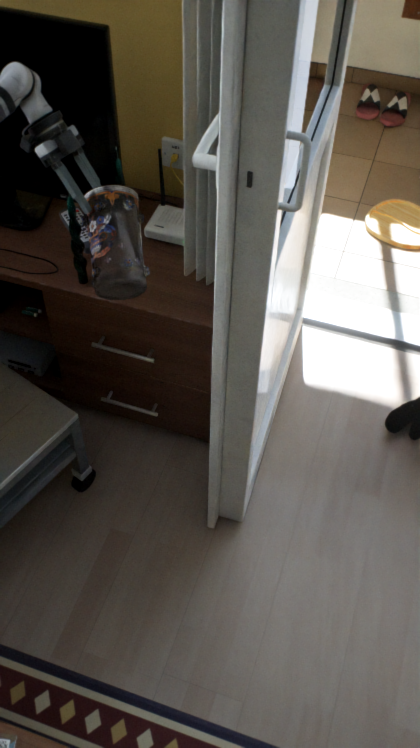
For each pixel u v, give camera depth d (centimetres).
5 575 173.8
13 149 167.5
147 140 182.6
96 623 166.6
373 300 236.9
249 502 187.6
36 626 165.9
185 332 161.4
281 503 187.5
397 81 321.0
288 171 122.5
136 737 150.6
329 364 218.6
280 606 169.8
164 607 169.2
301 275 203.0
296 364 218.4
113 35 164.0
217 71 126.2
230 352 133.4
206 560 177.0
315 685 158.4
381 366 218.4
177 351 167.5
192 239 155.9
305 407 207.9
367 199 272.1
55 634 164.8
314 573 175.2
